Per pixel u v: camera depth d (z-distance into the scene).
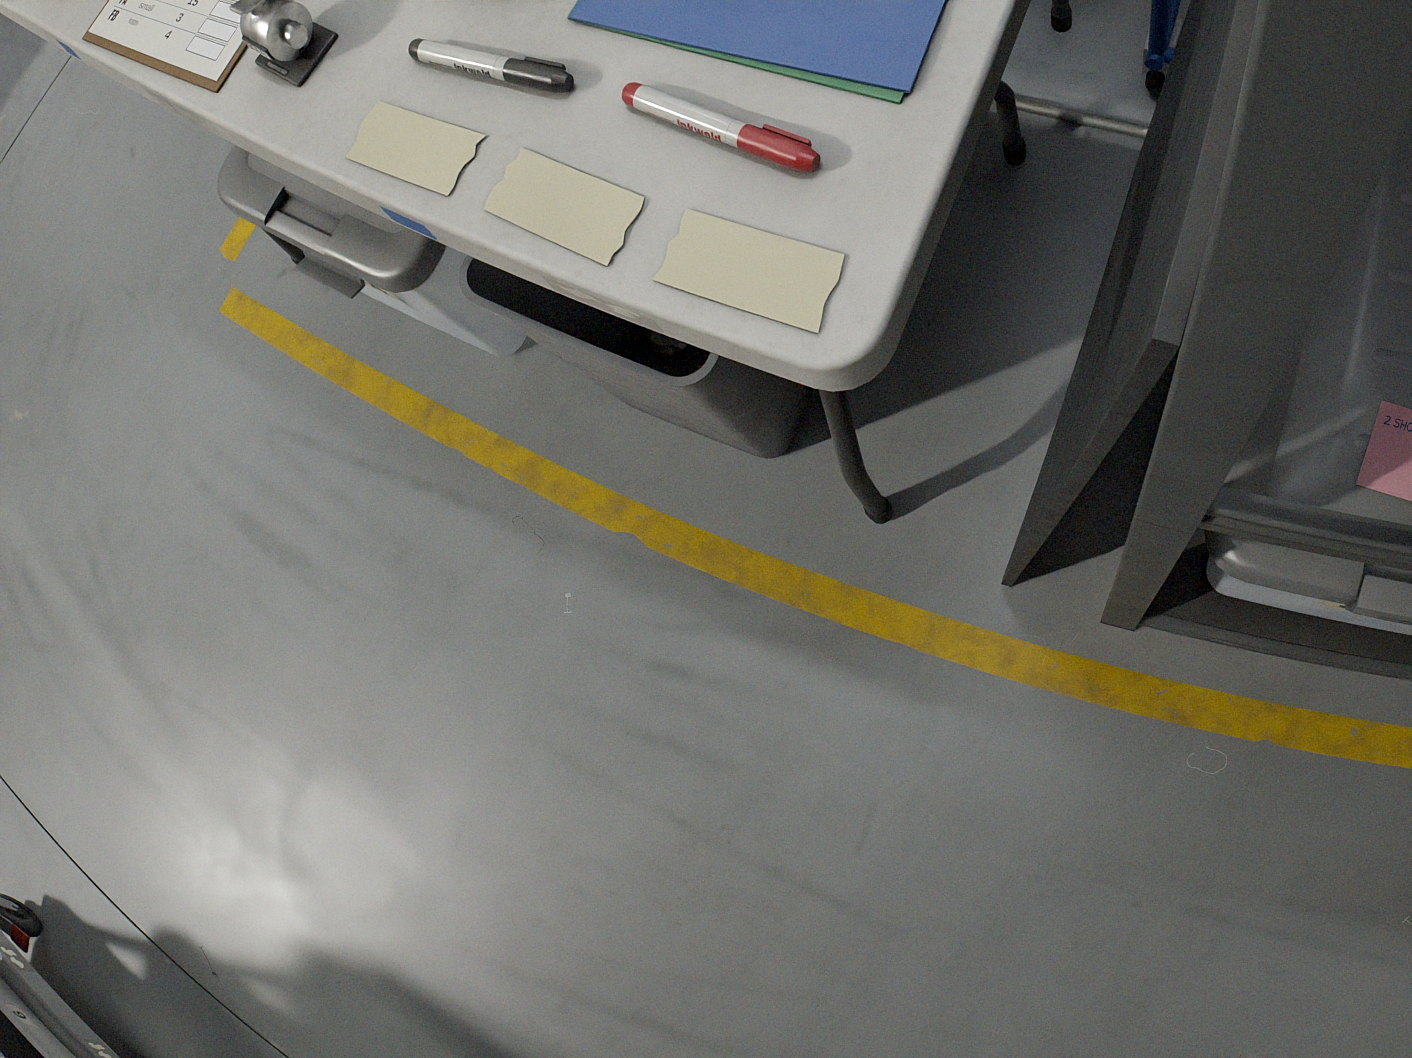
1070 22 1.579
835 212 0.610
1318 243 0.277
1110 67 1.539
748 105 0.663
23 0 0.832
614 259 0.605
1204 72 0.570
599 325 1.251
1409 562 0.533
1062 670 1.041
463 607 1.132
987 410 1.249
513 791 0.979
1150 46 1.379
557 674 1.076
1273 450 0.799
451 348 1.364
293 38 0.698
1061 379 1.263
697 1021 0.791
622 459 1.250
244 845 0.898
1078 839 0.913
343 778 0.977
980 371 1.282
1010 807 0.946
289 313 1.415
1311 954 0.781
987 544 1.145
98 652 1.058
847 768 0.991
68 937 0.729
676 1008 0.802
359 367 1.353
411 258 1.086
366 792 0.967
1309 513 0.550
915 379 1.285
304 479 1.246
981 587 1.113
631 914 0.881
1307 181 0.256
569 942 0.854
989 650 1.065
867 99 0.656
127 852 0.857
